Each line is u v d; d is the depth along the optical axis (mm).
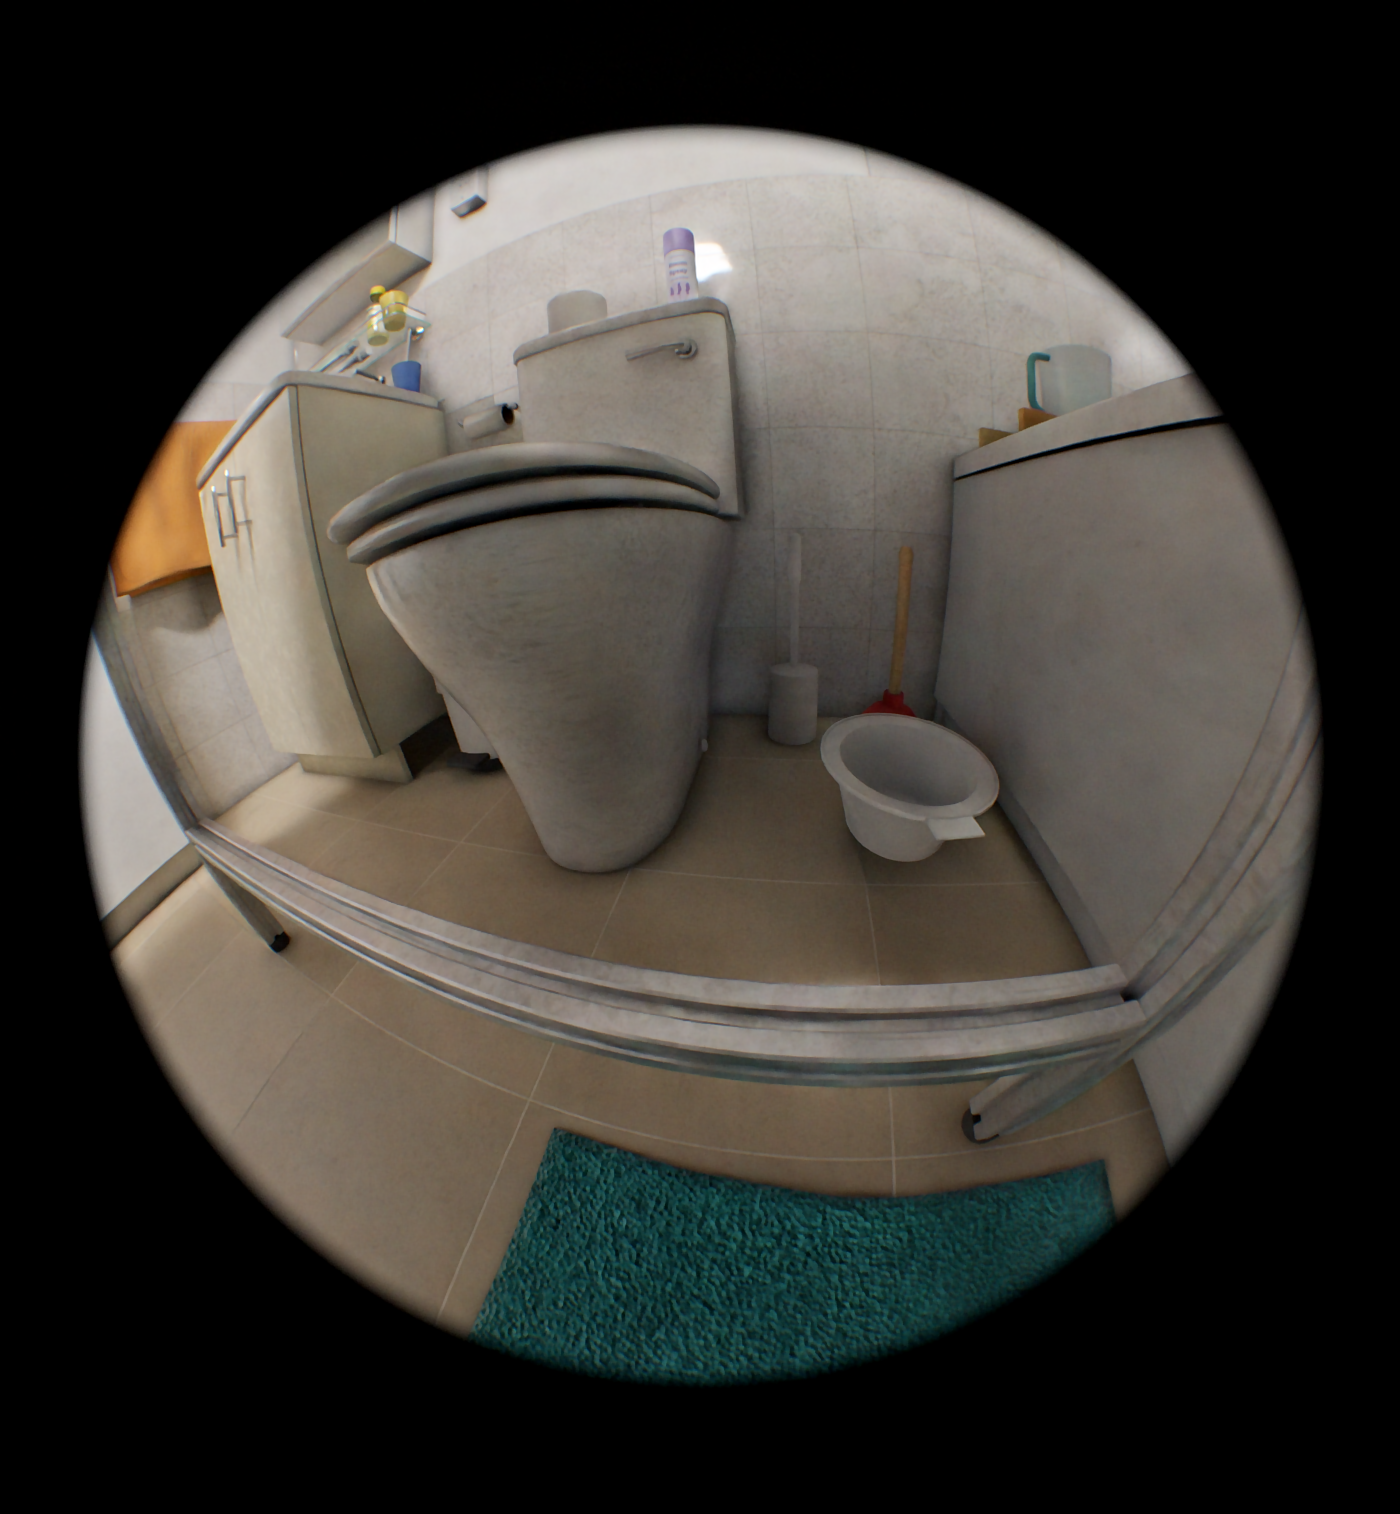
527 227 413
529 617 268
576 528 244
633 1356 89
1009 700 488
